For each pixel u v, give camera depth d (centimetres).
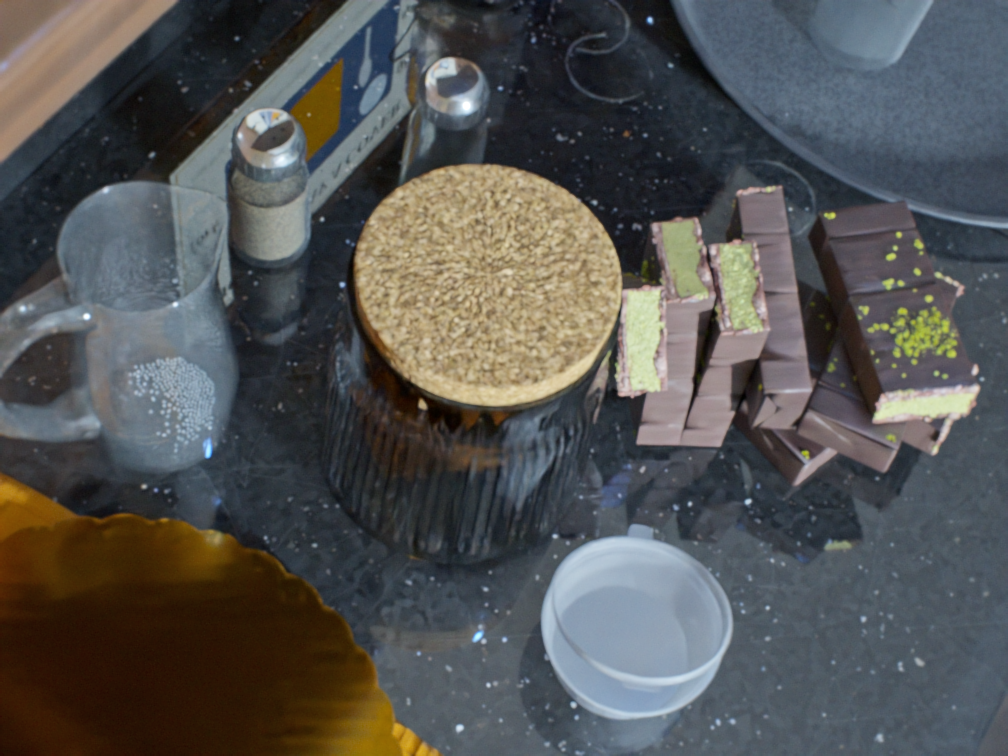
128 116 82.0
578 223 63.8
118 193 79.6
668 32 89.6
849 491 76.2
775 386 68.8
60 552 69.2
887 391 68.7
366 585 70.9
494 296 61.6
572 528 73.5
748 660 71.3
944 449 78.1
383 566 71.4
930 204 85.1
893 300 71.1
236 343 76.1
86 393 73.8
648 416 73.4
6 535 69.8
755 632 72.0
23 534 69.4
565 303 61.8
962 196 85.7
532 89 86.2
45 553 69.1
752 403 71.7
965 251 84.4
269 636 68.2
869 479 76.7
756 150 86.0
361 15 87.3
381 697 67.3
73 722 65.4
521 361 60.3
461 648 69.9
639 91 87.0
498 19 88.4
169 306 76.7
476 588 71.4
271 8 86.8
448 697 68.8
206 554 69.8
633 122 85.9
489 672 69.5
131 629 67.7
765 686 70.8
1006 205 85.8
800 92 88.0
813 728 70.0
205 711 66.2
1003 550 75.7
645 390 68.2
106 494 71.5
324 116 83.5
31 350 74.6
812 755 69.4
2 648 66.7
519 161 83.6
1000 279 83.7
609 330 61.5
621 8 90.2
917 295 71.3
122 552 69.5
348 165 82.2
